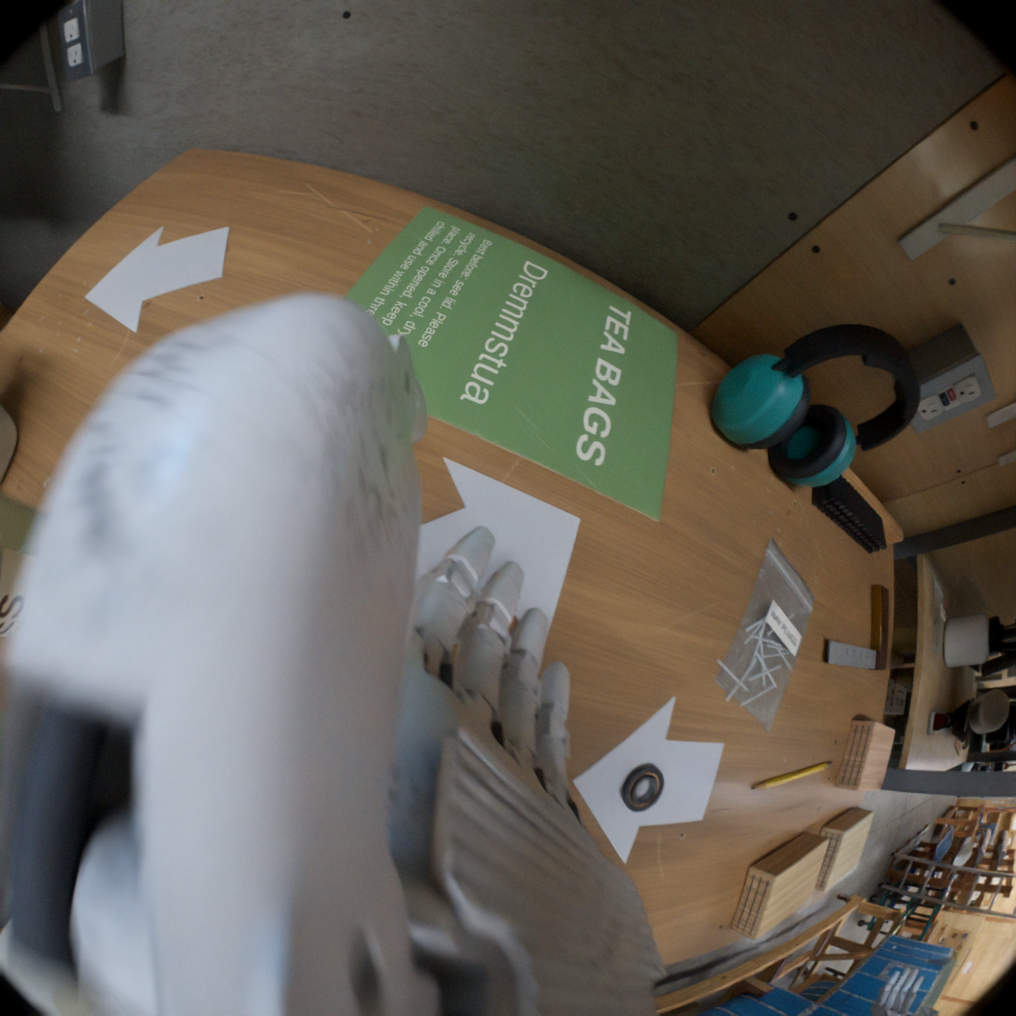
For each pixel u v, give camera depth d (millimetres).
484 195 301
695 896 222
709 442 331
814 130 134
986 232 80
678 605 277
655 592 273
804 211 201
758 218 229
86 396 169
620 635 256
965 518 371
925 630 409
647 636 262
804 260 241
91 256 178
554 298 306
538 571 246
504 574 152
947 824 2228
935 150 77
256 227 239
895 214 149
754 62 109
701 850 235
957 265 140
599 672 245
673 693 259
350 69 179
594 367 299
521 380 273
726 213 240
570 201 285
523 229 328
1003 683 976
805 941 926
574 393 286
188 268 211
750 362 282
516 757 77
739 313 328
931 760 385
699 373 352
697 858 232
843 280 234
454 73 184
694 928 212
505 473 256
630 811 226
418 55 168
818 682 322
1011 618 489
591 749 230
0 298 550
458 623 104
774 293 288
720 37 102
